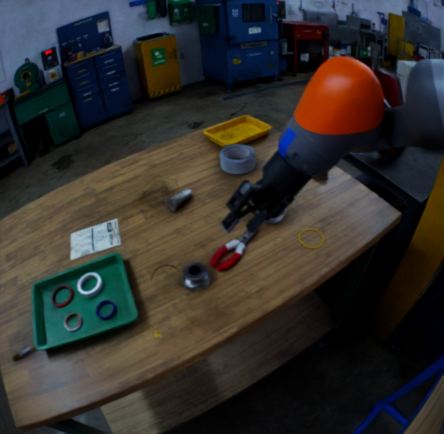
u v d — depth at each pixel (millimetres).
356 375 1221
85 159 2837
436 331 1104
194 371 1104
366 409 1081
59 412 434
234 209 500
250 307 604
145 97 3909
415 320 1106
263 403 1188
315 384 1225
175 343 556
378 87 359
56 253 744
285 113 3223
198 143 1087
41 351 533
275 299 613
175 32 3539
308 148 431
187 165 985
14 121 3011
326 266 660
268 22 3320
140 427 926
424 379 700
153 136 3015
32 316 565
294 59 4092
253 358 1129
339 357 1307
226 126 1142
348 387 1184
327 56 4463
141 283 663
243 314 594
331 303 1533
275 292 625
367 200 810
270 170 487
